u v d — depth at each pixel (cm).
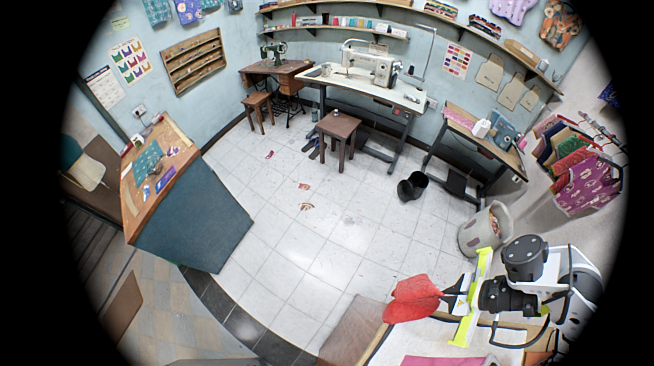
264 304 86.6
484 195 154.5
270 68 144.0
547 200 51.9
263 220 128.0
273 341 68.1
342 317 86.4
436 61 109.1
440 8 60.4
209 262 81.7
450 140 159.0
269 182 150.4
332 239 124.1
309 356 64.1
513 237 77.7
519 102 79.6
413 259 115.3
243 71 149.3
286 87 145.7
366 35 121.1
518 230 74.8
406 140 192.8
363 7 97.1
